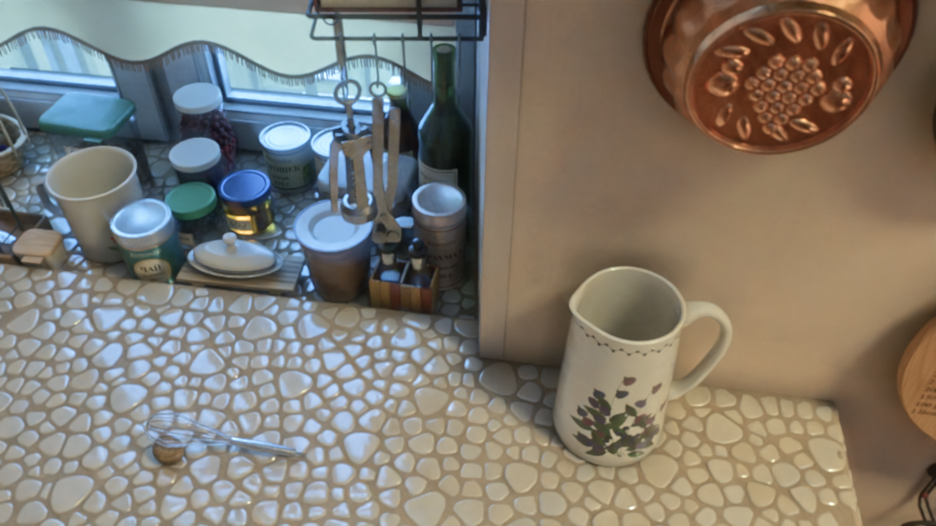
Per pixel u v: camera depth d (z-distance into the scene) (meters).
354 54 1.062
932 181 0.707
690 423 0.908
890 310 0.821
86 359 0.967
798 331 0.862
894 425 0.948
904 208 0.732
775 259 0.797
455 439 0.891
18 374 0.950
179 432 0.892
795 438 0.896
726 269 0.816
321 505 0.832
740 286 0.829
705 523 0.821
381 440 0.889
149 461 0.865
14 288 1.050
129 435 0.891
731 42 0.568
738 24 0.550
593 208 0.786
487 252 0.846
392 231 0.886
